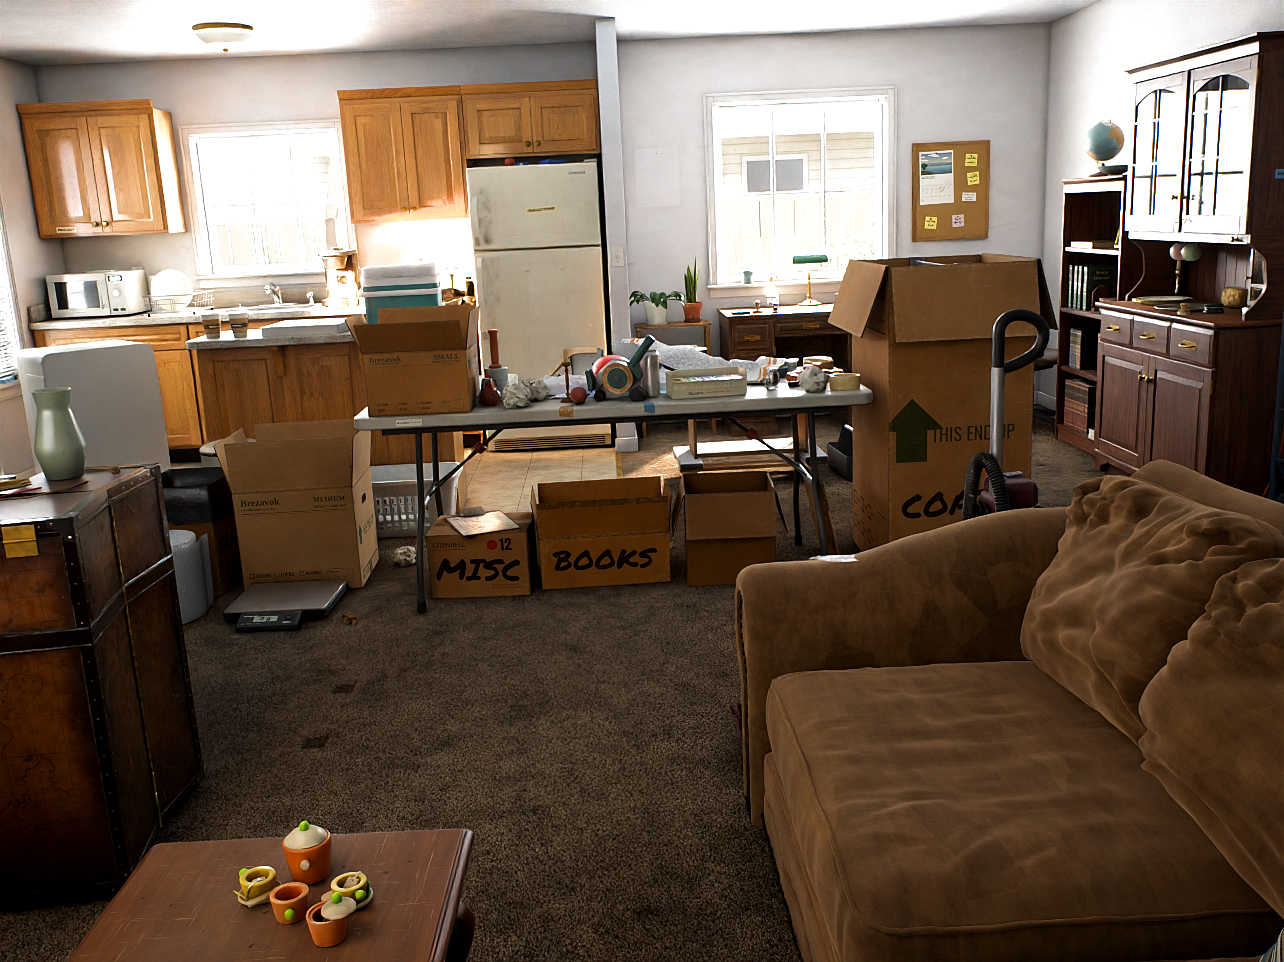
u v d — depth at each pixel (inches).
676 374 165.74
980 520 99.37
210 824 110.39
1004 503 110.98
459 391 158.00
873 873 64.65
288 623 162.34
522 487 241.77
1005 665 91.80
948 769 76.06
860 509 184.85
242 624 162.59
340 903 65.58
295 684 143.30
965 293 158.66
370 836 77.17
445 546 171.07
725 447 239.60
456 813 110.23
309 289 295.55
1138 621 74.22
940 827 68.22
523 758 121.09
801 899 79.07
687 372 165.90
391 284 211.24
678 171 293.26
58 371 213.80
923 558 96.95
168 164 281.84
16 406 264.67
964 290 158.67
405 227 293.78
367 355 156.80
